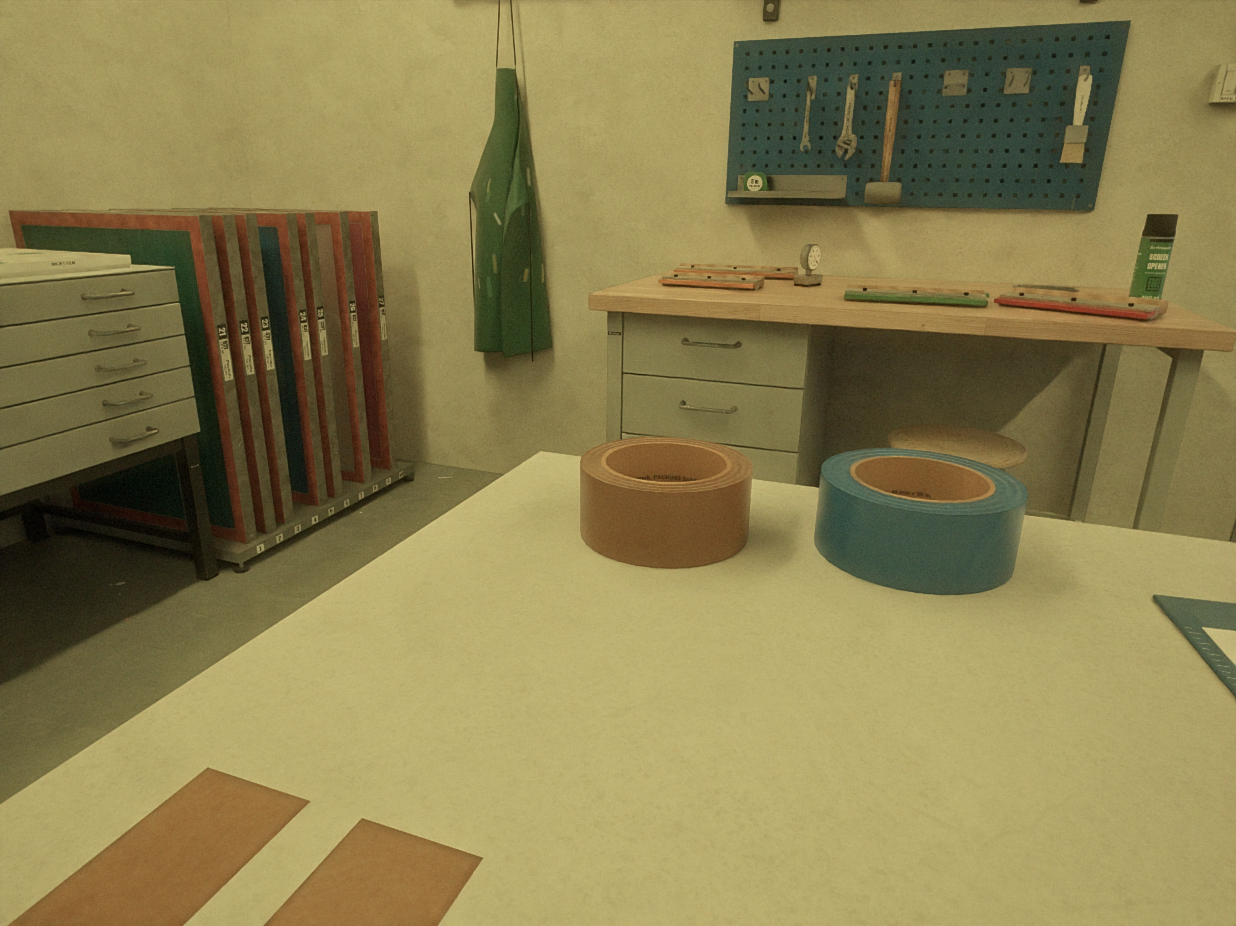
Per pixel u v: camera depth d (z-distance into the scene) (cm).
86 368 176.2
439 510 268.1
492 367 291.8
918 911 24.2
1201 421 217.7
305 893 24.5
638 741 31.5
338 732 31.8
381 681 35.2
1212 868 25.9
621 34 241.6
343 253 249.3
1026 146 211.5
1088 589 44.3
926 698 34.5
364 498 277.8
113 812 27.6
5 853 25.9
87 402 177.4
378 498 277.9
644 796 28.6
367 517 261.7
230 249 208.3
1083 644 38.8
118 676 174.9
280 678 35.3
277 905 24.1
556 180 262.3
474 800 28.4
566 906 24.2
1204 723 33.0
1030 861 26.0
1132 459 226.4
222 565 227.1
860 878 25.3
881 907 24.3
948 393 238.6
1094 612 41.8
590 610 41.4
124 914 23.7
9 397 161.7
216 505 226.4
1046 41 203.4
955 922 23.8
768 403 186.4
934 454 51.7
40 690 169.7
